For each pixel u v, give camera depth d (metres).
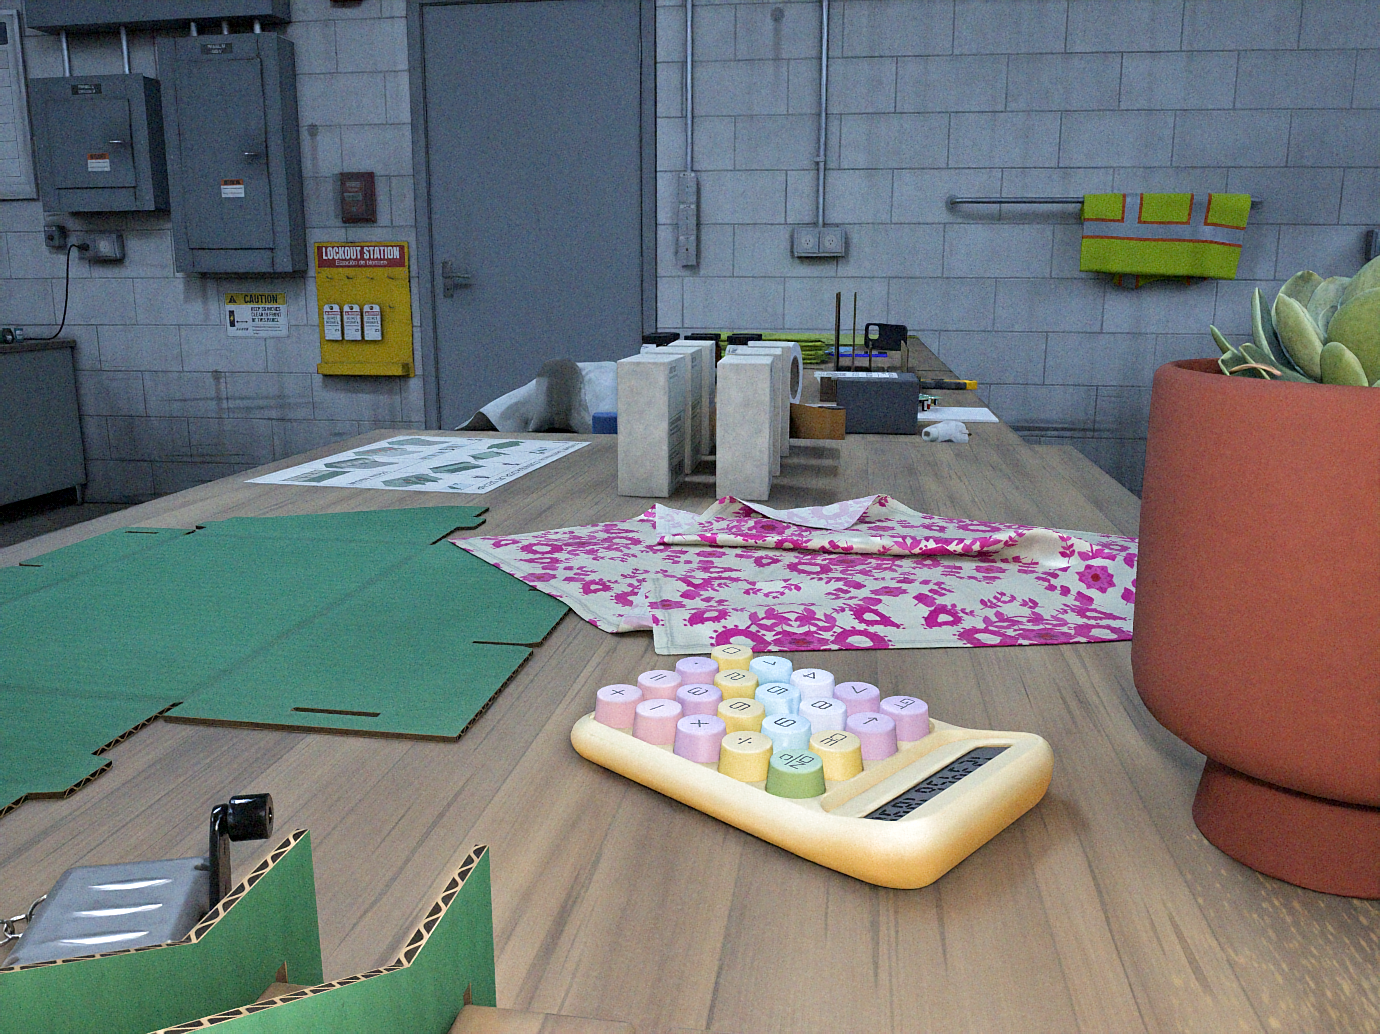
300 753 0.381
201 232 4.378
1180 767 0.371
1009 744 0.351
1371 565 0.251
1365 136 3.804
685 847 0.319
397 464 0.975
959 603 0.539
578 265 4.340
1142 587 0.315
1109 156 3.949
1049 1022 0.243
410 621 0.520
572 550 0.653
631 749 0.355
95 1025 0.142
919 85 3.997
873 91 4.025
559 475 0.925
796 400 1.717
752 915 0.285
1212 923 0.280
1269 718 0.272
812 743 0.337
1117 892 0.295
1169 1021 0.243
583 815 0.338
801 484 0.887
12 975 0.127
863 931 0.278
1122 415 4.139
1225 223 3.838
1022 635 0.507
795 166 4.126
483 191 4.333
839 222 4.146
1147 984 0.256
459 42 4.222
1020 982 0.257
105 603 0.546
